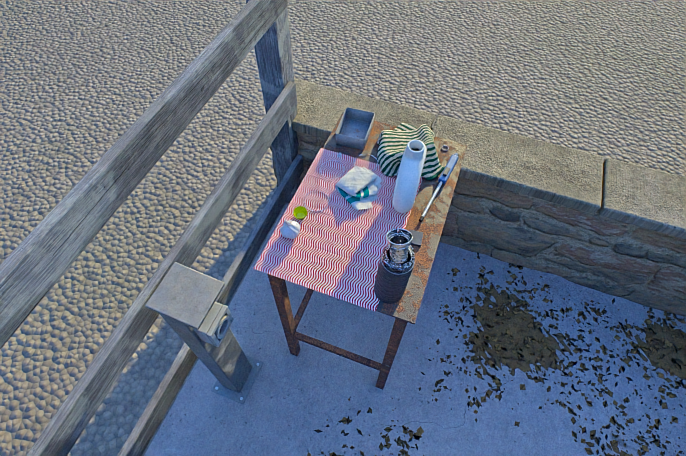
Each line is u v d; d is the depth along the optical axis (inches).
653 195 56.61
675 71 103.60
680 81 101.47
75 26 111.78
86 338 65.29
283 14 50.92
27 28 111.06
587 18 116.27
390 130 50.22
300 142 68.59
